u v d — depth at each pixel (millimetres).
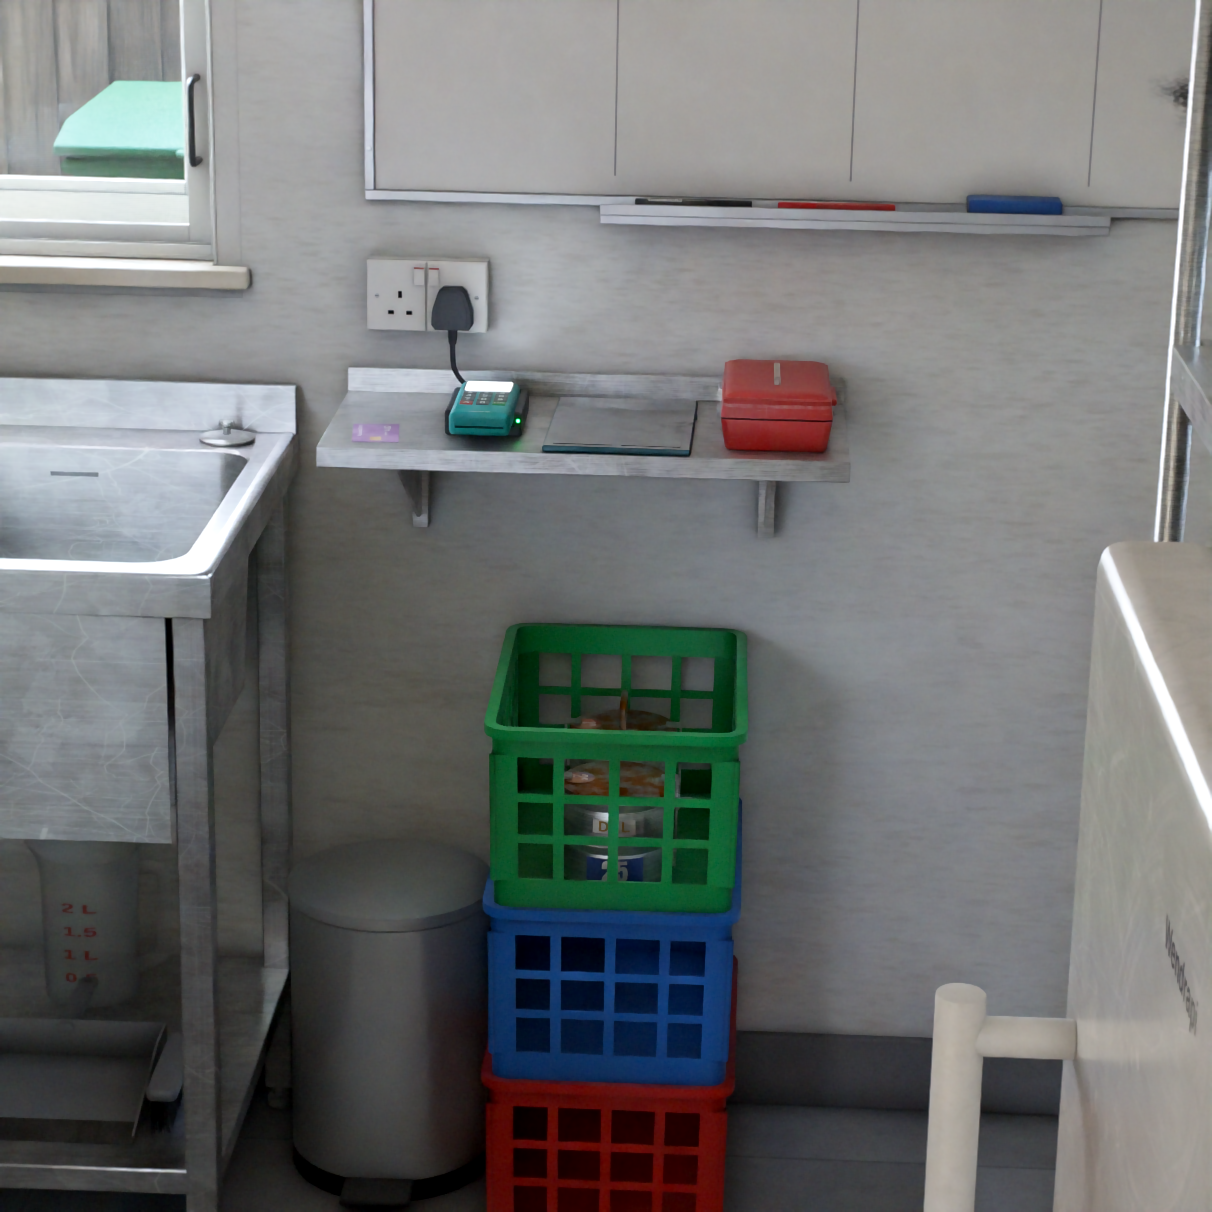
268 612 3639
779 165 3509
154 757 3106
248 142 3542
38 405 3619
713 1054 3429
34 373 3641
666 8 3460
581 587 3690
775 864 3789
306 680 3744
